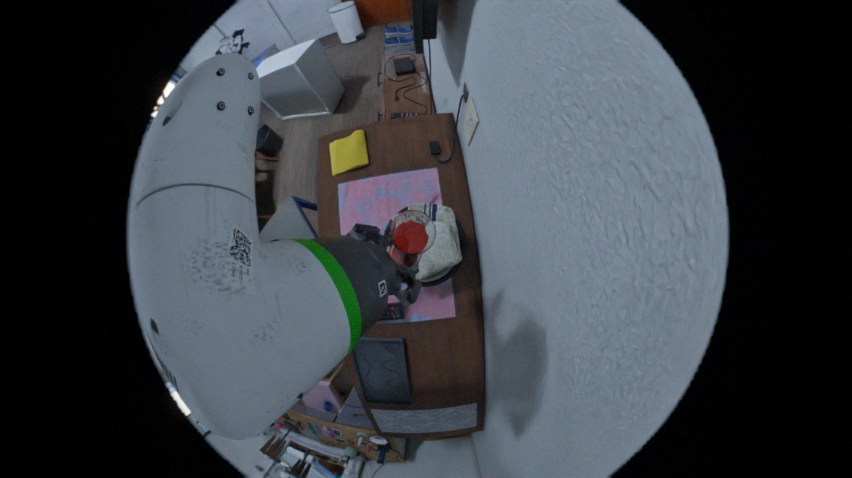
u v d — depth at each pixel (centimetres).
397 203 53.7
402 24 150.4
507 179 28.1
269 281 6.5
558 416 12.0
